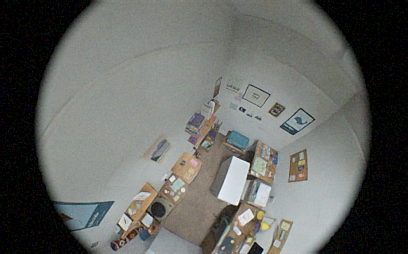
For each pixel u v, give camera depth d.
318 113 0.742
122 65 0.217
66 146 0.109
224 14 0.459
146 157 0.655
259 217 0.962
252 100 1.407
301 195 0.636
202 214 1.517
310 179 0.637
